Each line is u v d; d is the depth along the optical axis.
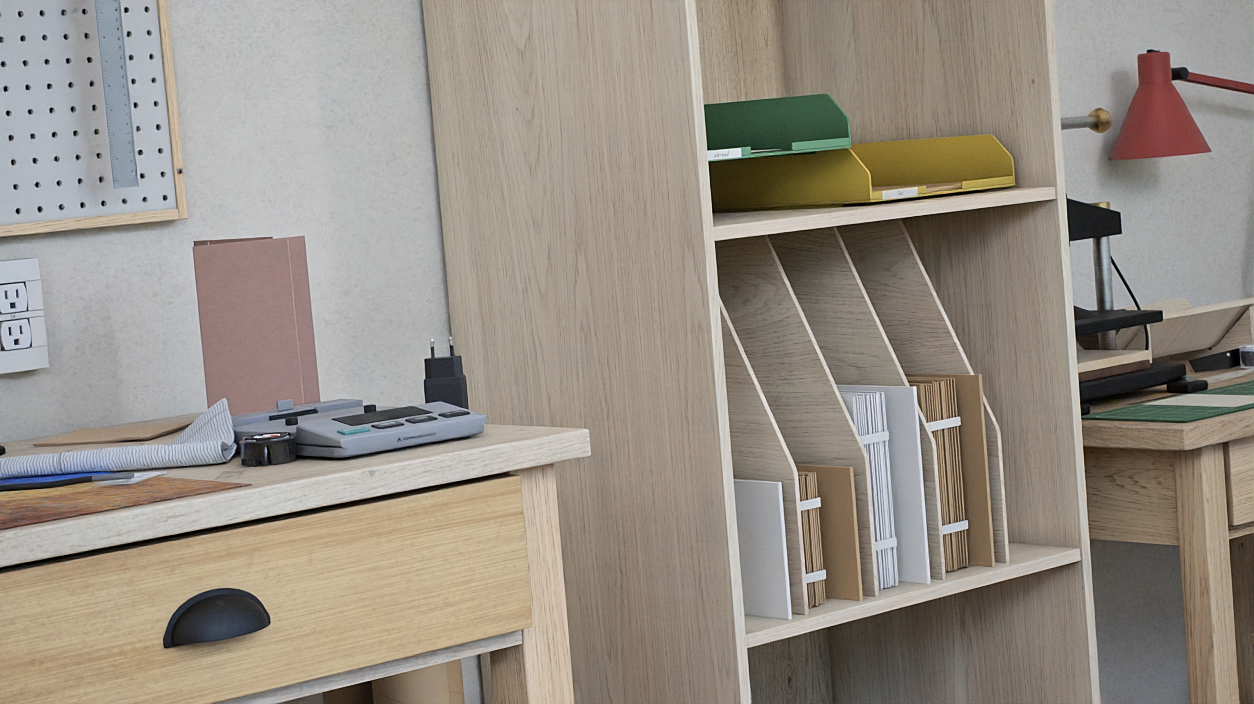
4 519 2.151
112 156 2.812
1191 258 4.154
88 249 2.875
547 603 2.481
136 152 2.886
